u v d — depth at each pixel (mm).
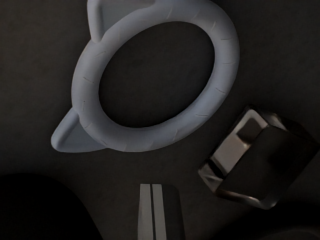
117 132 333
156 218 214
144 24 300
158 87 341
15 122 316
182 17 307
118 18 296
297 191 444
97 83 309
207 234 430
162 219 214
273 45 357
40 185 321
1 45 290
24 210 304
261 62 361
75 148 329
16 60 297
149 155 366
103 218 380
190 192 399
